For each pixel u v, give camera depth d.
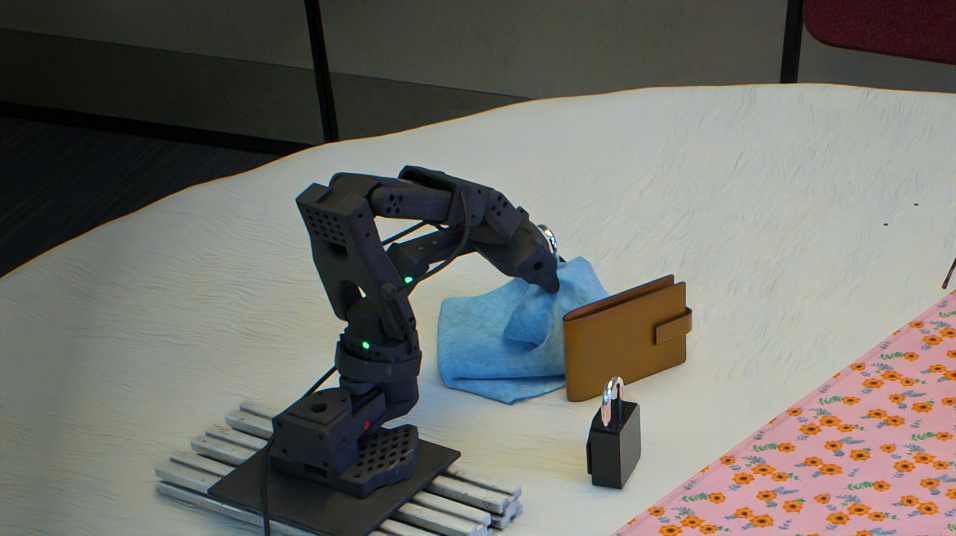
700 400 1.723
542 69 3.266
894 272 1.890
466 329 1.797
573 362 1.690
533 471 1.643
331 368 1.604
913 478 1.634
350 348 1.569
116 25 3.450
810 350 1.785
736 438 1.679
